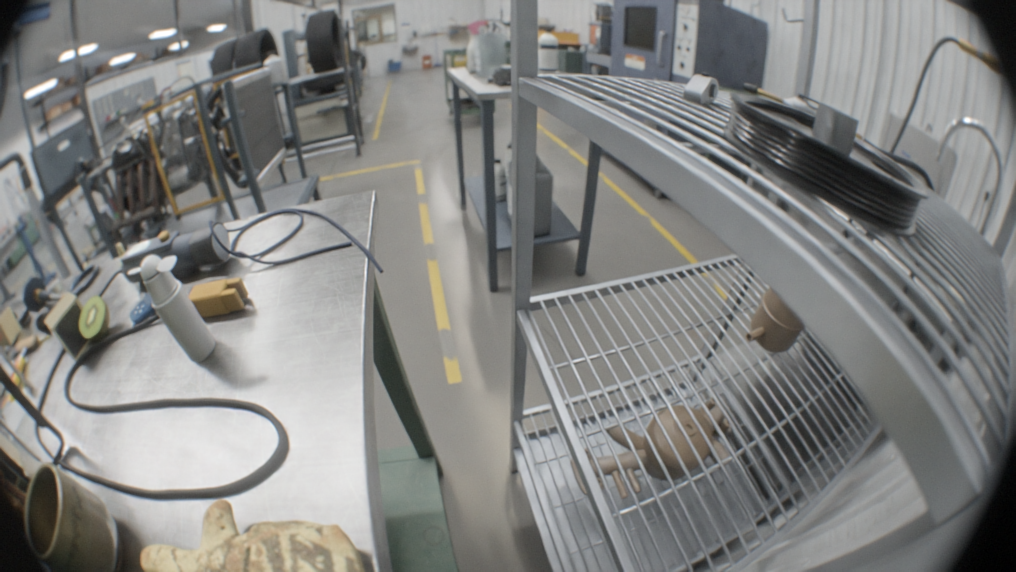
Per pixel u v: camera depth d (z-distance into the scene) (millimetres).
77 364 202
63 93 3389
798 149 125
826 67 1349
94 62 4430
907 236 97
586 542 656
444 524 724
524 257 500
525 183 431
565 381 1279
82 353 220
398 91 6446
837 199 115
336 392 235
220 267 361
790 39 1549
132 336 258
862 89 1143
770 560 263
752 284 1664
